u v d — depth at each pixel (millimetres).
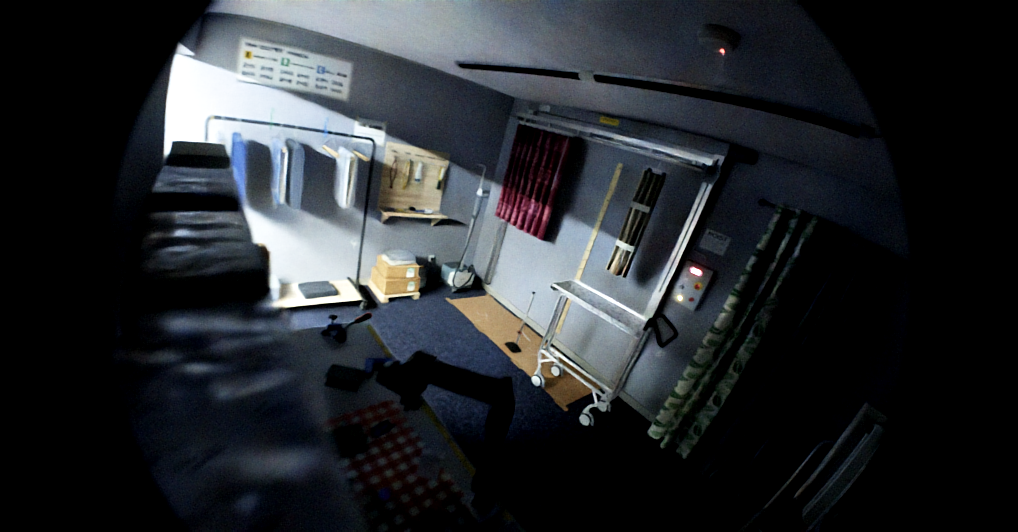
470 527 983
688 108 1845
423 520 921
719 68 1087
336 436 1082
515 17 1230
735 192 2450
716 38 803
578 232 3503
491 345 3496
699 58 1067
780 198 2236
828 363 1996
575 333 3618
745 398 2480
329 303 3392
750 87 1149
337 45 2693
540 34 1360
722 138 2375
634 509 2175
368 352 1570
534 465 2321
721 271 2567
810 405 2043
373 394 1355
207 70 2201
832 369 1946
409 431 1242
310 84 2702
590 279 3438
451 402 2652
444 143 3745
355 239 3615
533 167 3505
